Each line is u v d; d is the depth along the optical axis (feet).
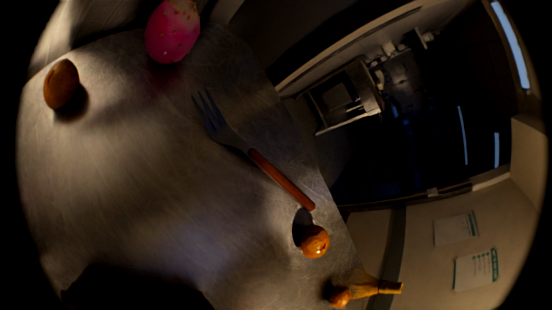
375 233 3.115
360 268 0.945
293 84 4.155
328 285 0.664
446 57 5.084
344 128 9.063
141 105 0.339
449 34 3.348
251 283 0.422
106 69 0.249
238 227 0.464
